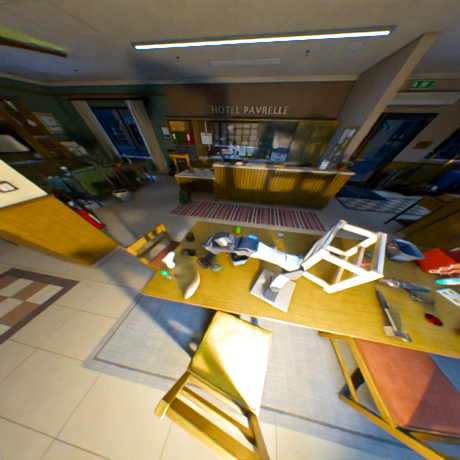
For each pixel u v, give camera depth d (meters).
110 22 1.504
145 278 1.530
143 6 1.296
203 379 0.659
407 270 0.952
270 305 0.737
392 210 3.080
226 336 0.797
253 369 0.688
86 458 0.690
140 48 1.913
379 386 0.660
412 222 2.326
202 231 1.266
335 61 2.172
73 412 0.801
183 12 1.350
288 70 2.528
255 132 3.676
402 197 3.754
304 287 0.828
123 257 1.772
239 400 0.612
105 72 2.855
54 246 1.213
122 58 2.266
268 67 2.434
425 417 0.583
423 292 0.769
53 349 1.024
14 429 0.750
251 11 1.317
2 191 0.909
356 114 2.458
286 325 1.184
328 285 0.774
